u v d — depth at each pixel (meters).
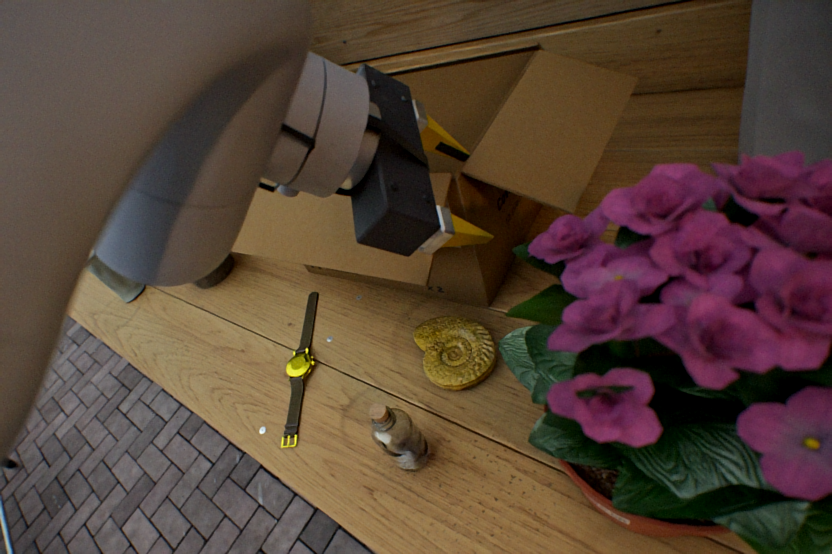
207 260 0.193
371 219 0.250
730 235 0.153
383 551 0.377
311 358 0.542
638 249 0.187
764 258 0.140
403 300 0.544
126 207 0.158
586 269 0.192
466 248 0.419
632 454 0.187
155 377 0.670
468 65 0.466
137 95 0.077
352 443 0.453
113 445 2.021
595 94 0.384
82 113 0.072
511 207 0.460
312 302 0.613
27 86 0.066
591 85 0.389
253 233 0.511
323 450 0.463
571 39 0.581
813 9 0.259
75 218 0.075
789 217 0.149
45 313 0.077
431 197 0.261
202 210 0.165
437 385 0.448
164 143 0.139
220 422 0.553
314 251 0.446
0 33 0.064
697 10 0.488
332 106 0.225
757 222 0.172
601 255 0.190
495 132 0.369
